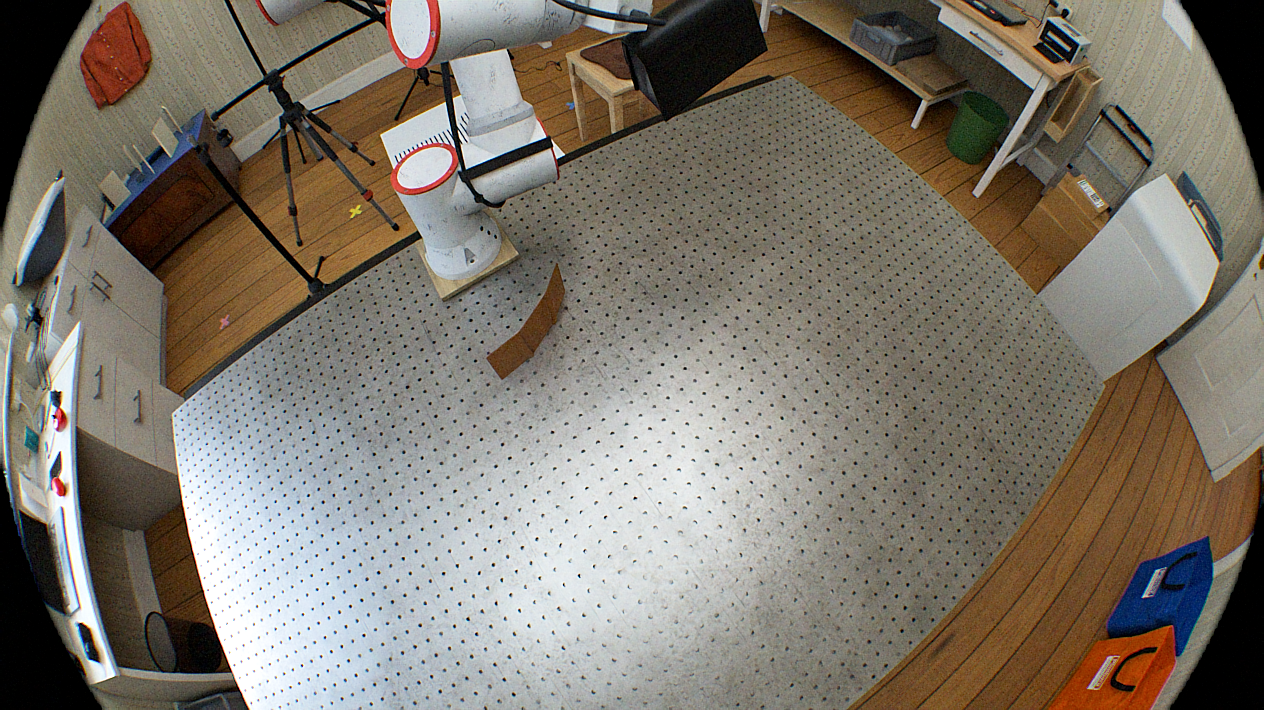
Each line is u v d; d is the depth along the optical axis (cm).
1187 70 68.4
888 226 88.7
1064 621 104.8
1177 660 50.5
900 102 218.6
